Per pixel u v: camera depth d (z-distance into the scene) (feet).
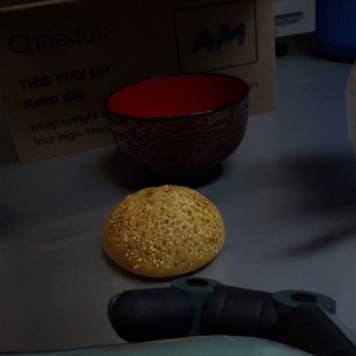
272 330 0.316
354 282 0.811
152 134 1.042
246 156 1.313
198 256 0.850
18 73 1.320
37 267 0.948
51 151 1.445
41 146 1.429
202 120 1.028
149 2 1.343
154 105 1.343
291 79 1.927
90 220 1.092
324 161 1.236
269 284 0.831
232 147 1.124
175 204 0.884
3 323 0.811
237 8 1.425
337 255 0.883
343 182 1.126
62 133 1.431
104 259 0.950
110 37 1.352
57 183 1.286
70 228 1.070
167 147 1.054
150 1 1.342
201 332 0.341
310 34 2.684
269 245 0.934
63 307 0.833
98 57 1.367
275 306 0.323
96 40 1.345
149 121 1.028
